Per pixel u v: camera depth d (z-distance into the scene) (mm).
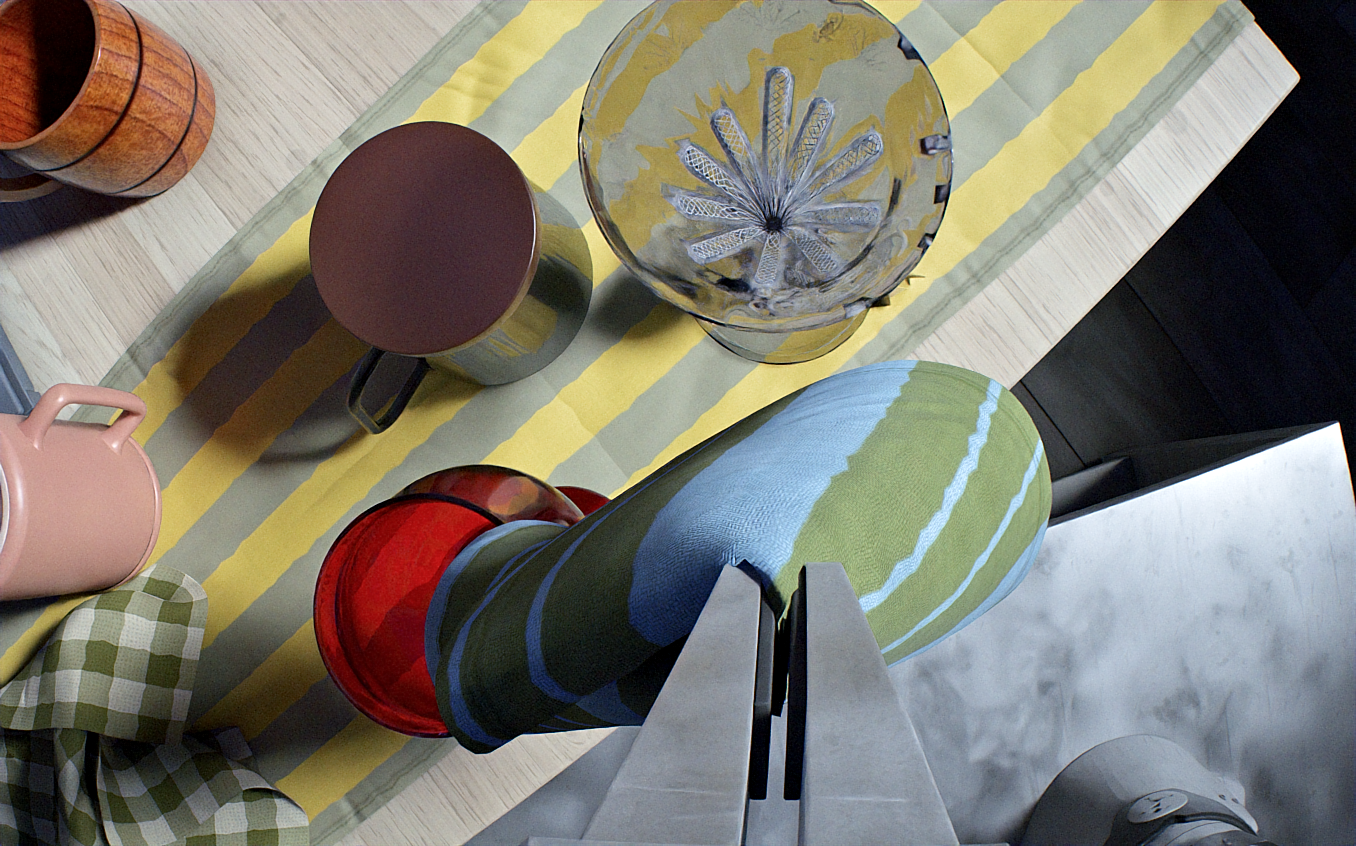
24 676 551
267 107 552
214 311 558
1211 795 499
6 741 581
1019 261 442
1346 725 526
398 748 526
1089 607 592
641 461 493
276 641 546
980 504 212
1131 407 1059
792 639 130
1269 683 548
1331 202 962
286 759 544
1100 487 952
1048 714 599
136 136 500
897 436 205
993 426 234
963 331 450
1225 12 399
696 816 100
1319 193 968
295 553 543
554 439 505
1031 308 440
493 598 205
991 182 444
